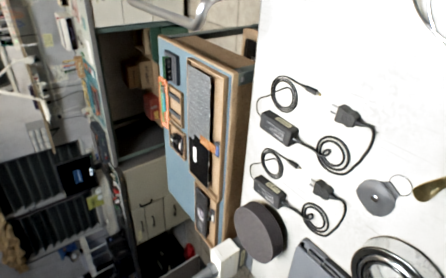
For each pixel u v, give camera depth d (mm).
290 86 571
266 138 681
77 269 3370
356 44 441
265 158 706
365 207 501
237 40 1797
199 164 861
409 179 432
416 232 446
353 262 508
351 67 459
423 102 388
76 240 3179
